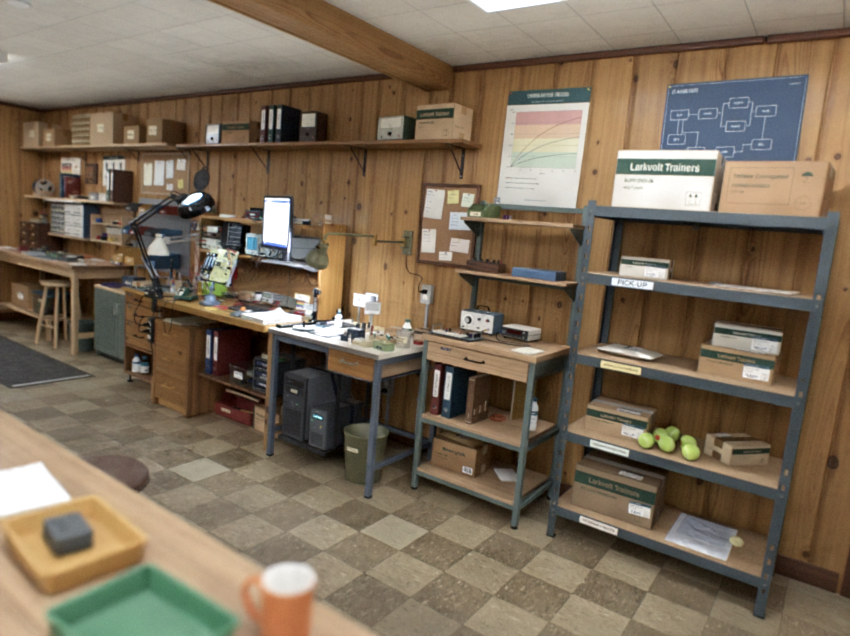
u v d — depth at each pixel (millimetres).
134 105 5343
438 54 3173
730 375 2359
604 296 2919
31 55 3963
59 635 815
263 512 2749
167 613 908
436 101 3473
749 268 2594
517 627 2090
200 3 2700
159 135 4760
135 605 919
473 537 2689
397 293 3737
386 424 3845
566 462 3152
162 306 3866
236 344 3955
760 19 2321
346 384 3547
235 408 4097
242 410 4062
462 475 3048
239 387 3674
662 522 2645
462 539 2663
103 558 978
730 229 2625
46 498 1213
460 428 2935
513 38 2812
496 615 2147
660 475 2662
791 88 2455
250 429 3800
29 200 6423
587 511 2692
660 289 2400
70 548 1027
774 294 2171
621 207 2468
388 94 3673
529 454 3276
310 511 2798
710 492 2749
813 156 2428
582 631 2098
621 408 2677
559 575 2441
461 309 3474
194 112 4832
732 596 2393
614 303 2947
